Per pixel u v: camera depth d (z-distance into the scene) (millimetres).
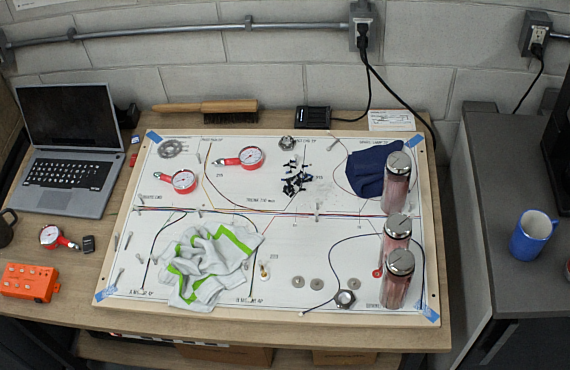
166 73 1408
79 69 1416
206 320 1092
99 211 1273
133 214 1256
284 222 1211
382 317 1050
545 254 1078
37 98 1308
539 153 1255
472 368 1459
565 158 1198
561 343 1282
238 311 1081
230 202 1257
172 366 1648
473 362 1413
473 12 1158
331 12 1208
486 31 1197
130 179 1326
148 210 1260
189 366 1645
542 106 1344
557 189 1147
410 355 1169
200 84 1434
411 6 1169
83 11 1246
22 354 1573
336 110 1449
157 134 1418
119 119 1479
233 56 1344
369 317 1052
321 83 1395
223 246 1172
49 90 1286
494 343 1284
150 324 1092
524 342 1275
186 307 1075
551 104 1332
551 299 1010
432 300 1063
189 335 1072
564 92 1083
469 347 1286
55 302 1136
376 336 1043
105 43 1330
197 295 1101
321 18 1224
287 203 1243
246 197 1263
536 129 1306
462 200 1410
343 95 1423
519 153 1260
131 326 1091
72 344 1967
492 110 1358
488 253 1105
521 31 1173
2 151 1463
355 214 1210
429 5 1160
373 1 1170
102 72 1417
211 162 1340
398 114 1423
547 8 1109
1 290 1127
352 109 1463
